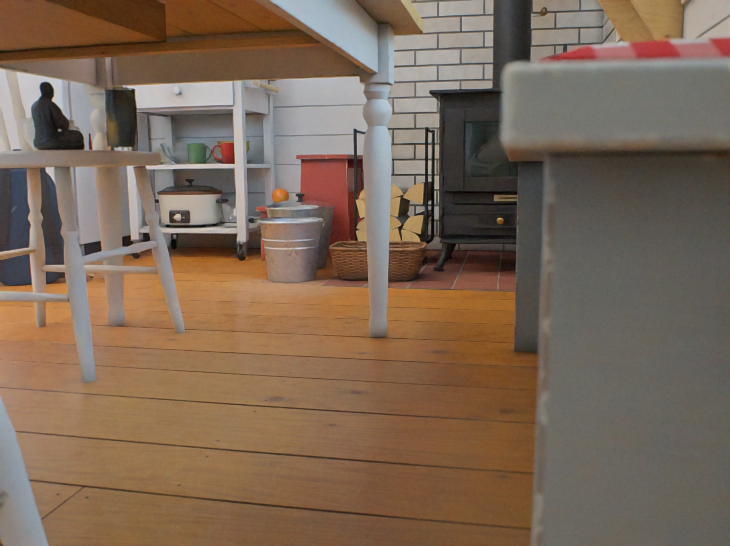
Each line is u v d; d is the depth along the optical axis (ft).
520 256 4.997
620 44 1.359
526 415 3.811
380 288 5.485
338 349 5.221
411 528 2.632
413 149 10.827
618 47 1.340
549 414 1.112
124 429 3.650
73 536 2.577
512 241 8.361
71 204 4.457
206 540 2.554
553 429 1.115
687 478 1.084
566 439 1.113
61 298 4.485
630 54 1.291
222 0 4.349
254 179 11.513
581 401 1.099
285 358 4.990
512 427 3.641
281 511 2.771
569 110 0.789
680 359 1.058
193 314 6.488
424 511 2.764
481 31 10.380
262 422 3.745
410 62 10.633
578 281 1.072
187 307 6.814
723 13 4.502
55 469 3.160
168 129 11.351
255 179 11.509
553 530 1.141
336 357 5.004
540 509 1.140
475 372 4.616
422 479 3.049
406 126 10.793
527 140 0.804
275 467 3.183
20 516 1.795
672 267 1.040
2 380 4.493
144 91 9.978
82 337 4.446
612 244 1.053
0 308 6.830
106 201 5.821
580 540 1.134
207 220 10.483
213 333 5.748
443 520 2.692
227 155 10.103
